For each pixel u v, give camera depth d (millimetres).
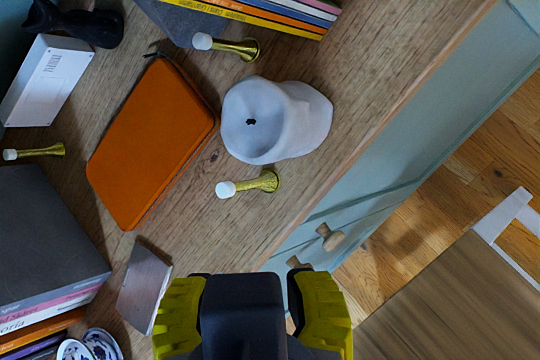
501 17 503
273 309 136
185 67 551
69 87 659
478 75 630
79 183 679
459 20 388
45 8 523
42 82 623
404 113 535
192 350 182
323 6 415
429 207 1049
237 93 426
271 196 503
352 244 1020
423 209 1056
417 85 416
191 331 197
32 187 690
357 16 434
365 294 1151
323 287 224
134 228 606
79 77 654
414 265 1079
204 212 556
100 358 620
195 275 249
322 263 959
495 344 570
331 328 189
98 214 662
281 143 410
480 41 519
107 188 613
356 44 437
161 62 542
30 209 658
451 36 392
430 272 604
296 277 239
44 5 522
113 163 602
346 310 202
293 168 485
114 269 654
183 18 463
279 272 744
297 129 419
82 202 679
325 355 169
